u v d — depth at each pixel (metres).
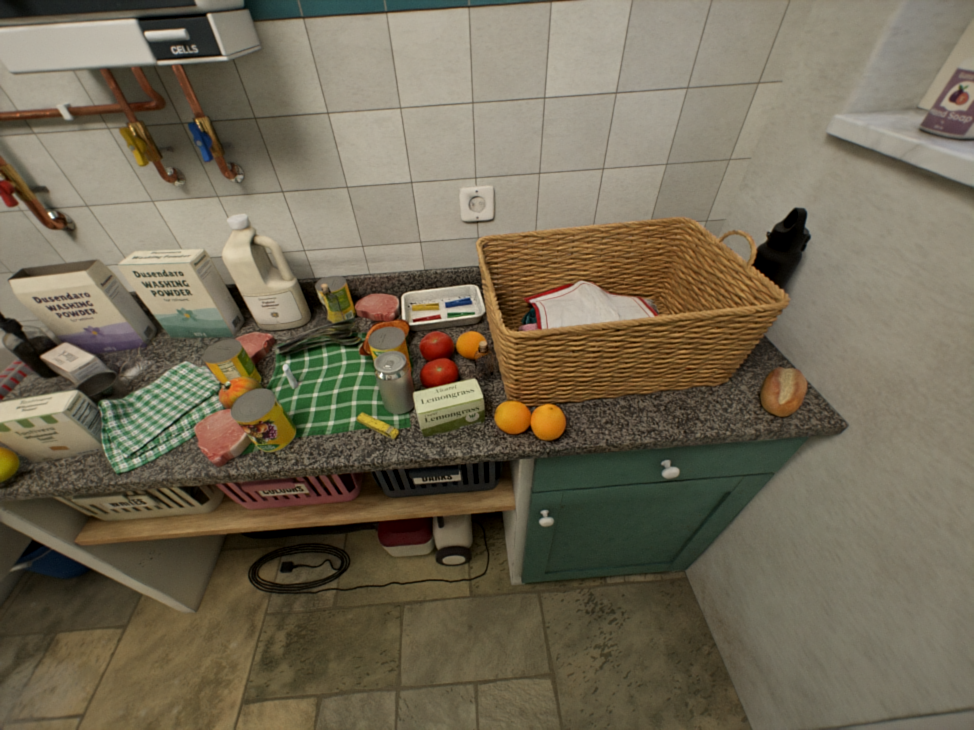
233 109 0.812
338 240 1.020
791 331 0.866
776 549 0.961
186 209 0.943
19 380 1.010
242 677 1.243
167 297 0.943
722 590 1.192
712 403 0.796
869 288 0.693
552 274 0.970
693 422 0.765
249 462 0.748
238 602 1.399
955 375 0.581
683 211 1.024
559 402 0.813
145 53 0.614
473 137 0.875
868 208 0.684
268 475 0.740
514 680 1.206
